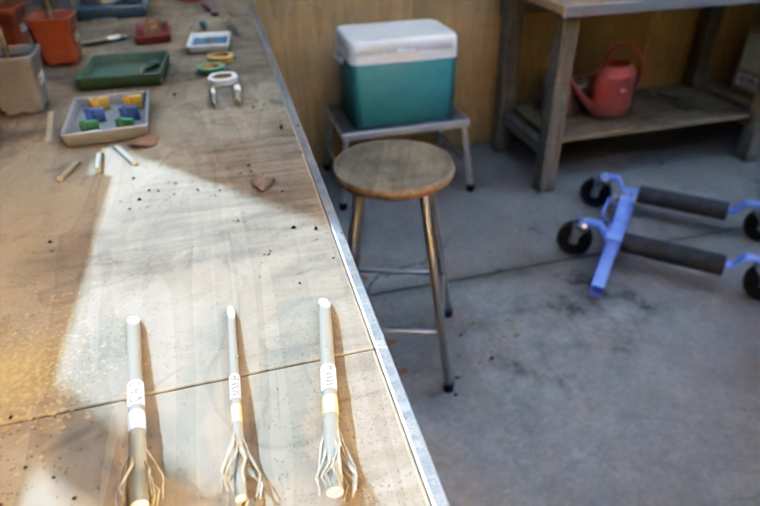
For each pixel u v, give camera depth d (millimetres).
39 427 430
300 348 496
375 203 2464
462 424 1492
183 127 918
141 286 572
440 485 387
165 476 394
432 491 383
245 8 1673
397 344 1742
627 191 2319
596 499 1313
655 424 1485
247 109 982
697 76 2975
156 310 541
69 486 389
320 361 483
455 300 1913
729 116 2657
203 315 534
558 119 2349
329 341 483
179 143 865
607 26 2824
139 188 746
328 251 620
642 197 2287
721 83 3049
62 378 471
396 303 1904
